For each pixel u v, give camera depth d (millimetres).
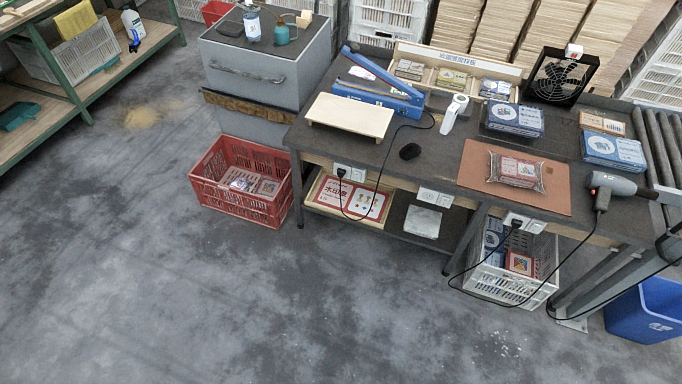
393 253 2111
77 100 2506
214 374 1689
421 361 1755
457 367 1744
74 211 2212
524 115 1653
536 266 1963
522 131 1619
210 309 1874
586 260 2127
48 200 2255
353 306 1910
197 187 2131
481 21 2274
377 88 1881
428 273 2041
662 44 2594
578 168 1581
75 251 2048
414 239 1899
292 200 2300
